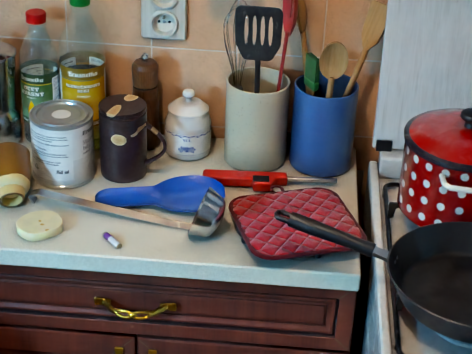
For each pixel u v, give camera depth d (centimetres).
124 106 181.5
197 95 197.3
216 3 188.1
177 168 190.5
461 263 159.6
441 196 163.3
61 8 190.9
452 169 160.0
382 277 160.5
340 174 190.1
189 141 190.4
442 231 160.7
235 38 174.2
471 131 165.2
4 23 193.3
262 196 177.7
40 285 173.5
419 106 184.8
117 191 180.7
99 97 190.2
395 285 146.7
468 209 162.9
